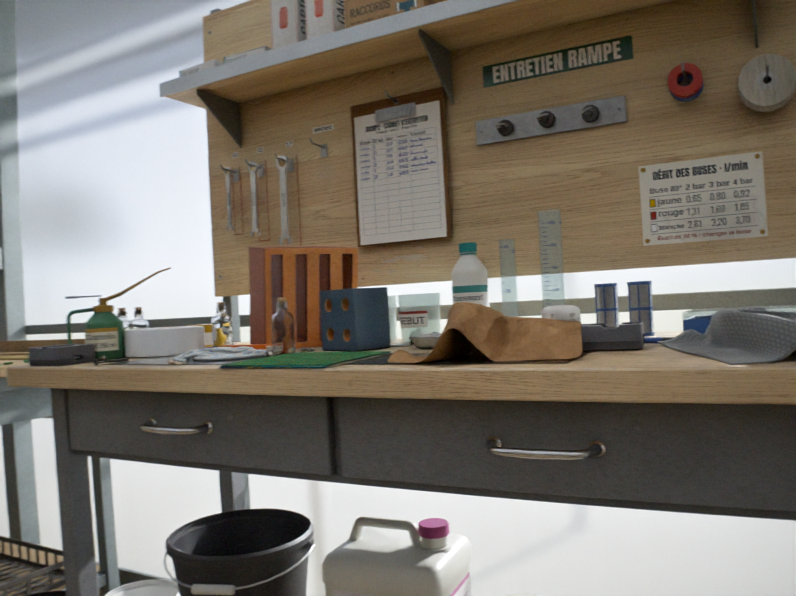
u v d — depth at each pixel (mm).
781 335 687
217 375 973
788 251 1116
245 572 1207
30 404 1793
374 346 1170
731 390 656
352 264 1367
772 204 1126
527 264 1334
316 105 1563
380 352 1034
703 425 720
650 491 748
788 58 1107
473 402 847
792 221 1112
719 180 1164
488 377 777
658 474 743
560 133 1296
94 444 1193
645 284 1138
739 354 736
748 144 1141
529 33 1320
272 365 931
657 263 1218
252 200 1615
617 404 763
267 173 1634
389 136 1456
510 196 1347
